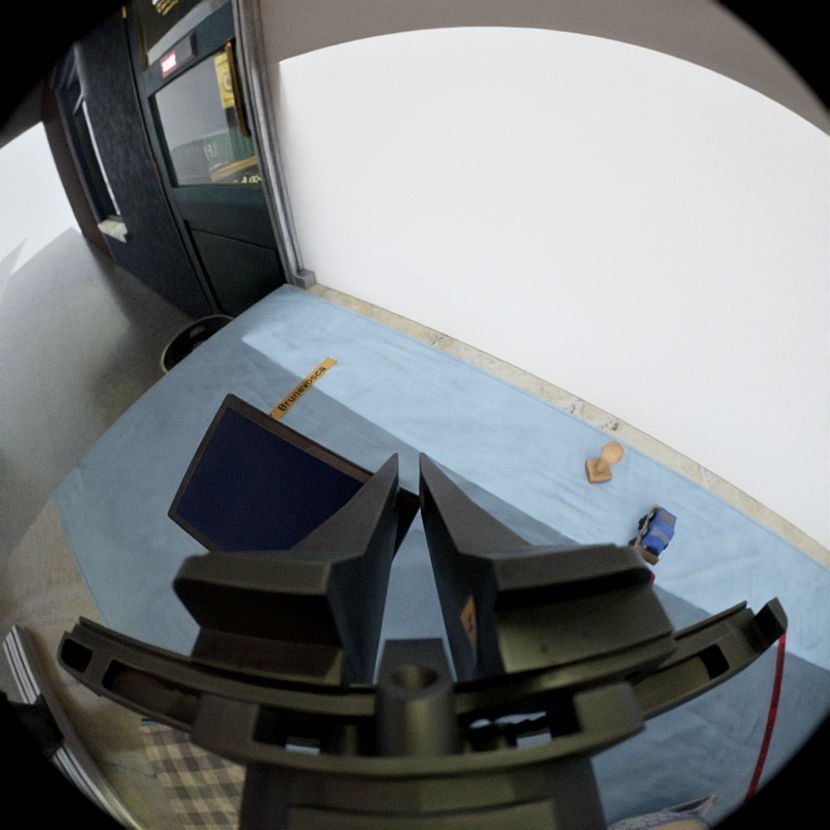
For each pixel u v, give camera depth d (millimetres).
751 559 293
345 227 494
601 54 161
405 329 546
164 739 188
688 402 346
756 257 197
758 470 318
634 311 326
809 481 260
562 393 464
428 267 462
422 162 347
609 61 162
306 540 73
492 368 493
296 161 442
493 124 270
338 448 416
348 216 474
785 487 295
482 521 81
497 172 310
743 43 72
